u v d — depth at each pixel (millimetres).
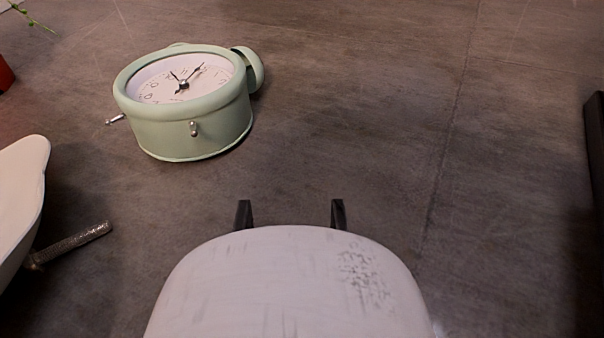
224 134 224
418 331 71
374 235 190
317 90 278
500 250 179
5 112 291
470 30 320
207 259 82
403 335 68
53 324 171
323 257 78
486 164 216
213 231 200
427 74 281
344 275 74
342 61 303
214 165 233
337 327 64
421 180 212
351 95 271
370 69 292
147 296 177
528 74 271
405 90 270
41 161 197
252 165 231
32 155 209
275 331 63
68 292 182
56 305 178
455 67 285
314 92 277
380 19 346
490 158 219
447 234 187
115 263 191
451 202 200
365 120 251
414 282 87
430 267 176
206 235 198
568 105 245
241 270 75
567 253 175
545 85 261
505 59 286
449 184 208
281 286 71
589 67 271
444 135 235
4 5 429
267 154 236
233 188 219
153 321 78
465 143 229
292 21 357
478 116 245
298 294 69
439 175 213
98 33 373
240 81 218
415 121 246
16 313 177
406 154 227
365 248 84
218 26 363
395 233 190
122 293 179
